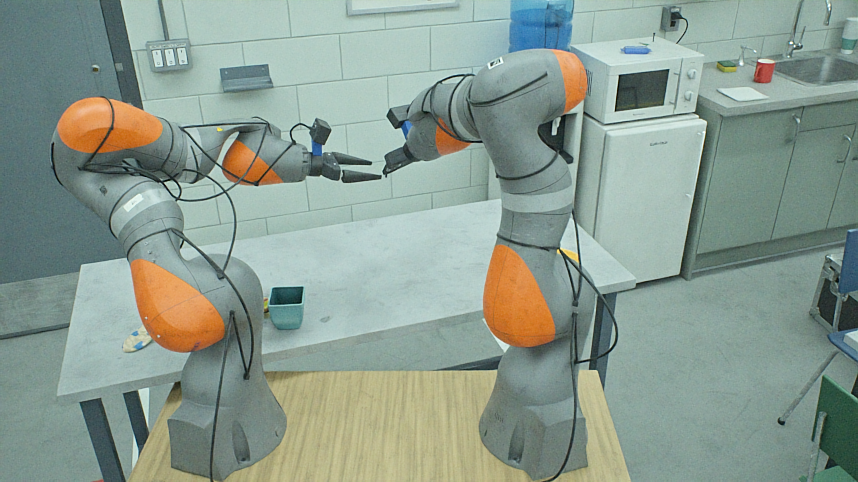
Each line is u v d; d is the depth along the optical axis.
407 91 3.275
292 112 3.152
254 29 2.944
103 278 2.061
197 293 1.367
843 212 3.693
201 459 1.486
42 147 2.897
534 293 1.341
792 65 3.742
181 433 1.467
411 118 1.640
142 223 1.416
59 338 3.219
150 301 1.355
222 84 2.947
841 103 3.348
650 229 3.351
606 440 1.593
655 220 3.335
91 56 2.802
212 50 2.931
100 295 1.984
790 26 3.778
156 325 1.351
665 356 3.061
